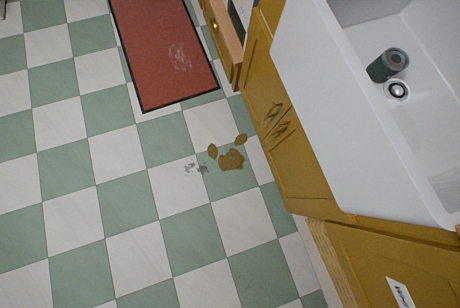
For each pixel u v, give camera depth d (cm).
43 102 124.8
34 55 132.8
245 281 103.0
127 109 124.9
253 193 114.0
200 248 106.3
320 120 49.1
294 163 77.8
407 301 43.4
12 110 123.0
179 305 99.8
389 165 34.2
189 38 138.4
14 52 133.1
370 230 48.1
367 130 36.4
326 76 42.4
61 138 119.3
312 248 96.7
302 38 46.2
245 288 102.2
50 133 119.9
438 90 59.6
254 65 86.9
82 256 104.0
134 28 139.4
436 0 57.0
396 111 57.6
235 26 99.9
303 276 104.2
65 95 126.3
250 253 106.2
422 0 59.9
